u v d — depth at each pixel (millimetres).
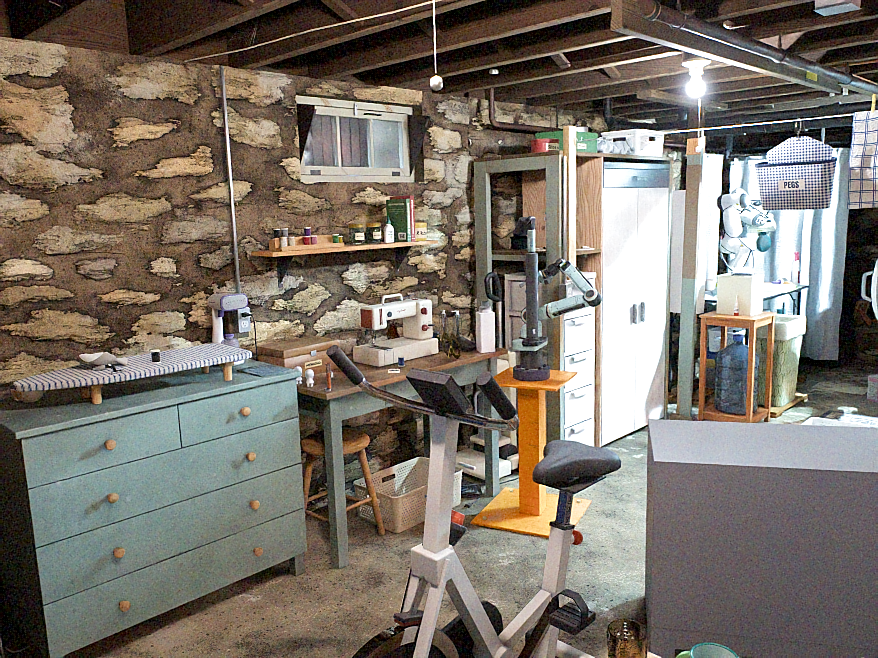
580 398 4041
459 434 4278
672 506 2155
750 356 4396
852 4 2172
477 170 4037
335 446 2859
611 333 4169
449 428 1630
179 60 2970
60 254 2618
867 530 2036
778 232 5938
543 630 1839
